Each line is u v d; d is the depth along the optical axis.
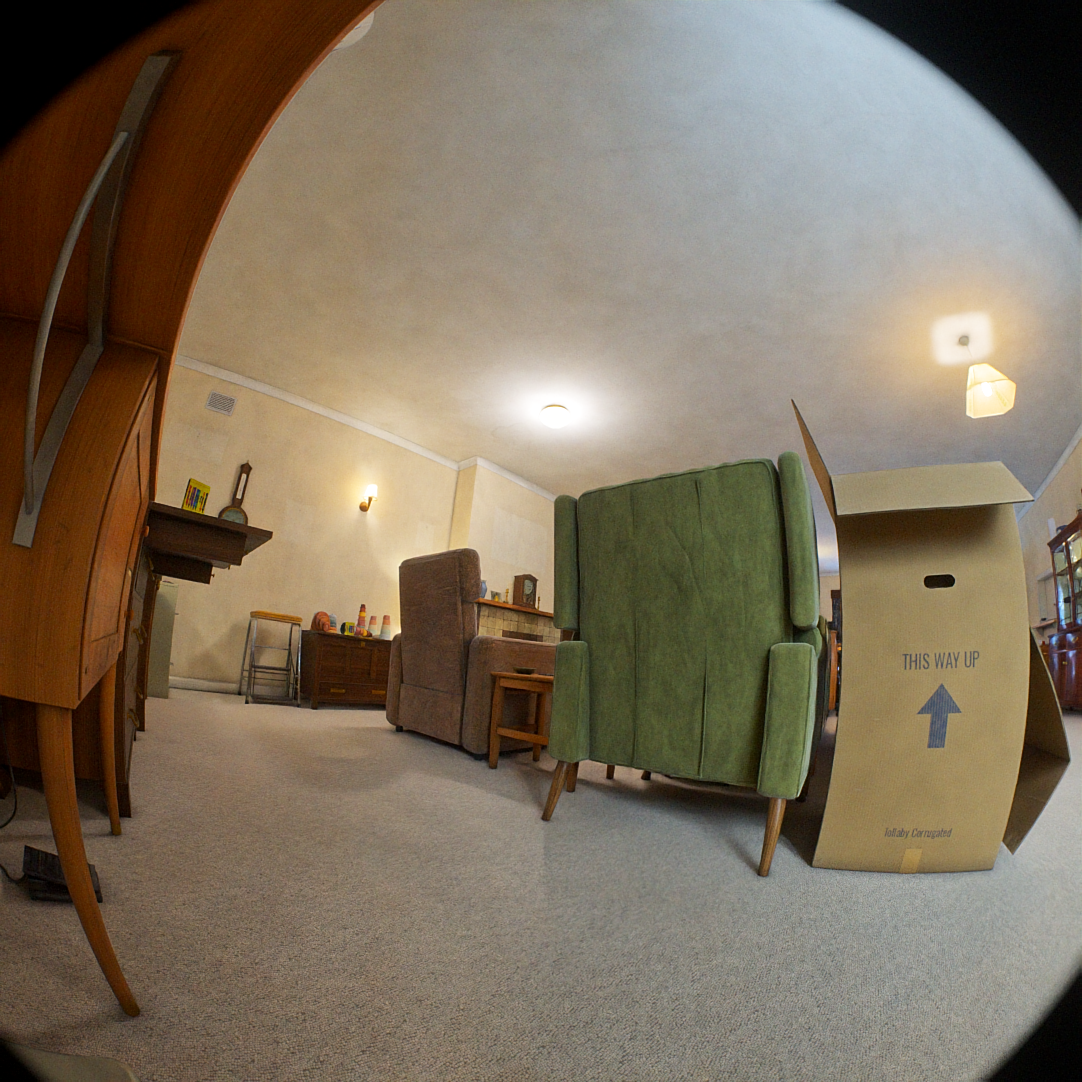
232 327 2.122
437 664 2.121
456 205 1.407
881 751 0.683
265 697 2.570
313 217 1.378
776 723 0.831
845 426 2.635
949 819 0.505
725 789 1.489
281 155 0.941
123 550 0.459
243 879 0.582
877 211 0.817
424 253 1.722
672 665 1.070
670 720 1.065
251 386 2.809
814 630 0.887
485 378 2.893
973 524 0.579
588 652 1.257
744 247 1.398
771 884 0.686
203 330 2.079
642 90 0.681
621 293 1.930
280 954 0.408
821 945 0.419
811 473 3.542
